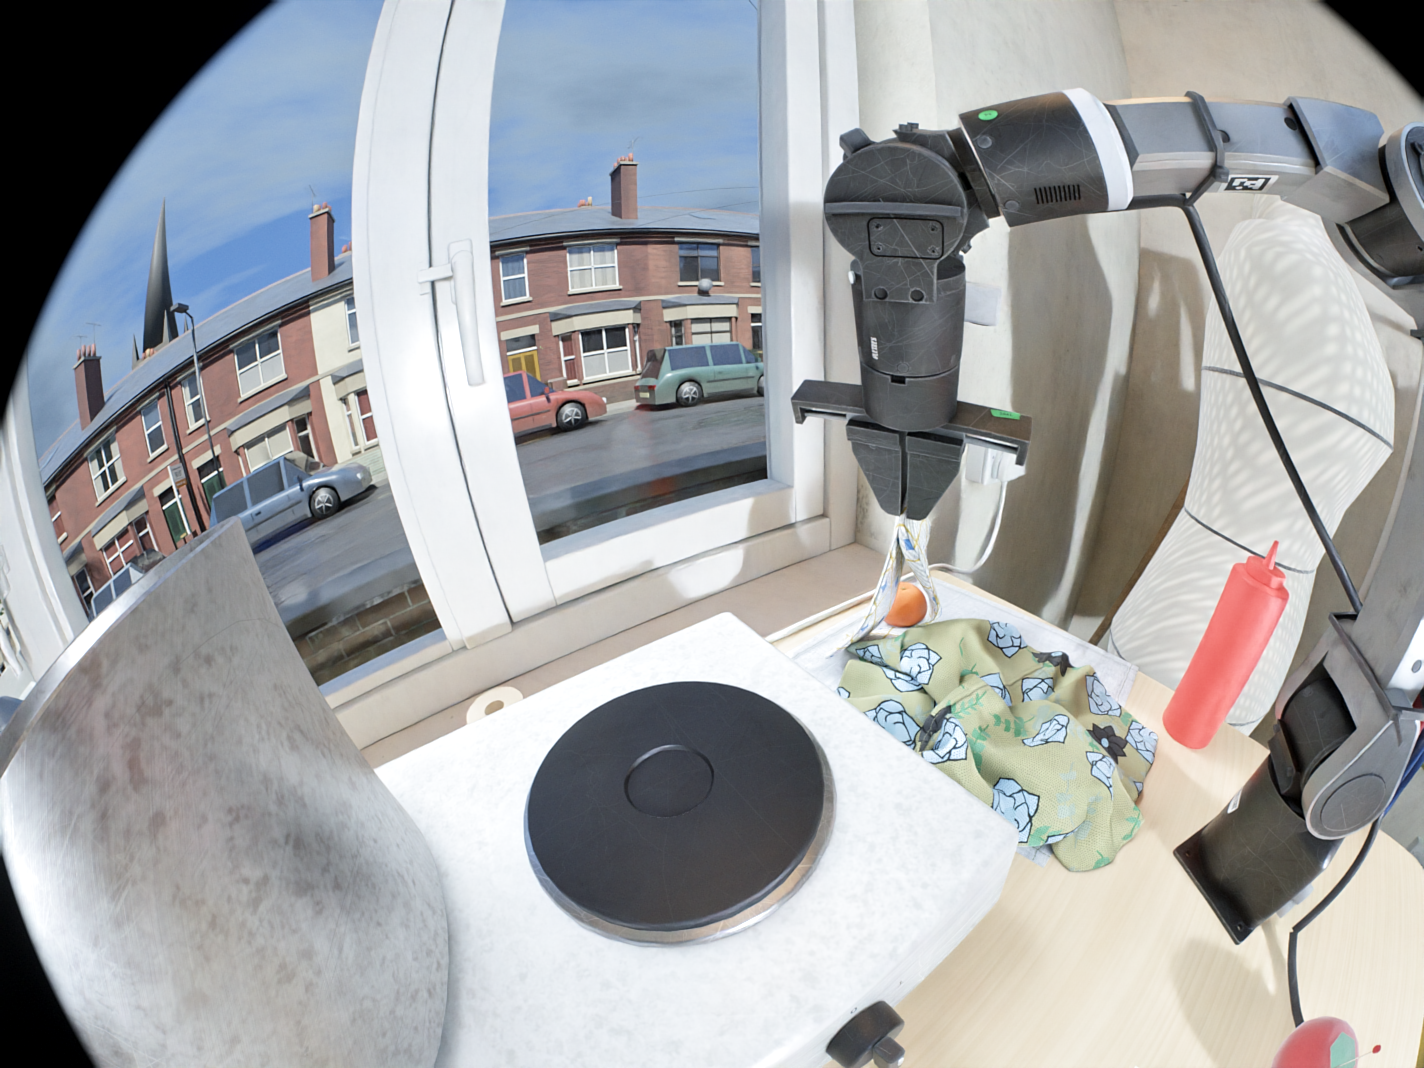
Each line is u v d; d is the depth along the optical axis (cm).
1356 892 14.4
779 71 29.1
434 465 32.8
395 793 19.8
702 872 17.2
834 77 30.7
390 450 29.9
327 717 11.5
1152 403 99.1
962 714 31.8
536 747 23.8
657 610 57.4
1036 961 19.5
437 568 37.1
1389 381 13.0
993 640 38.0
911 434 25.6
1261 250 16.1
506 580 43.9
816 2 21.3
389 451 29.9
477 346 28.2
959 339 19.6
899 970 15.2
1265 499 28.7
